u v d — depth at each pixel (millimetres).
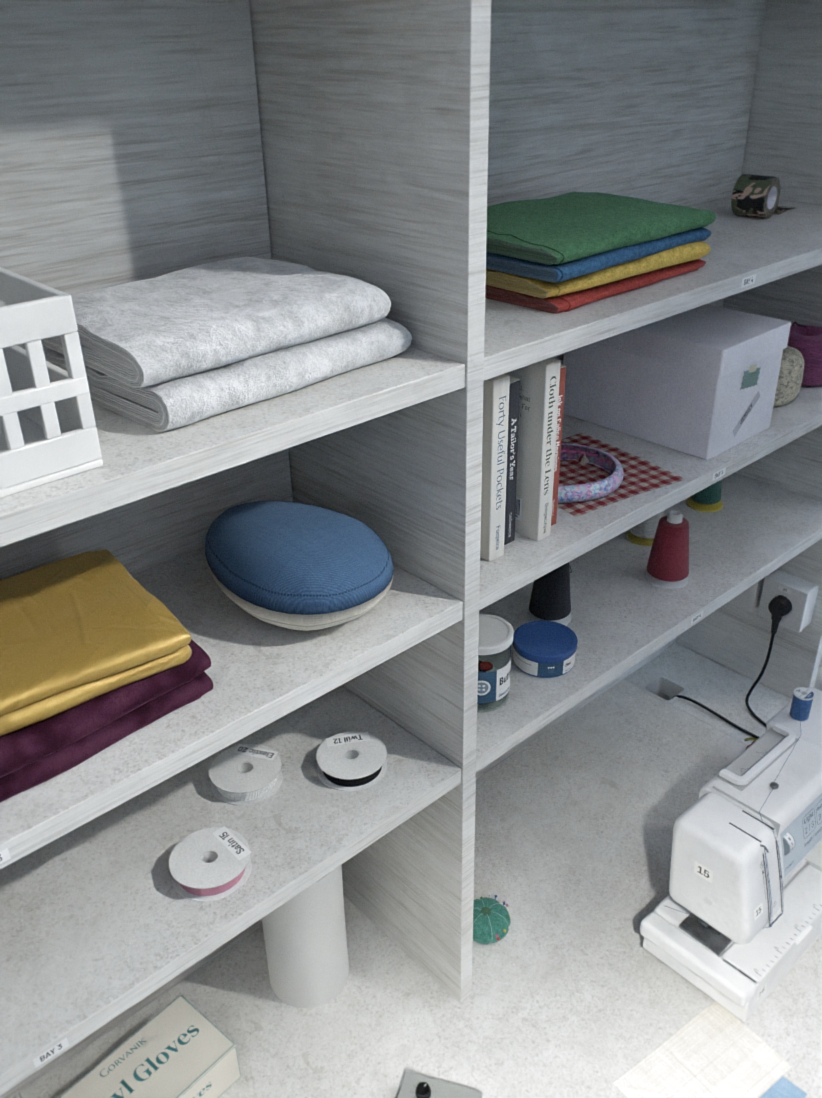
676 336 1254
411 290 884
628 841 1553
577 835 1566
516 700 1206
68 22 809
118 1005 856
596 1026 1273
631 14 1264
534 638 1262
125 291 831
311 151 921
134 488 680
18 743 734
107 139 865
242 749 1106
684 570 1422
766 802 1227
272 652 916
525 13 1141
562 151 1268
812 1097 1186
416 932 1328
